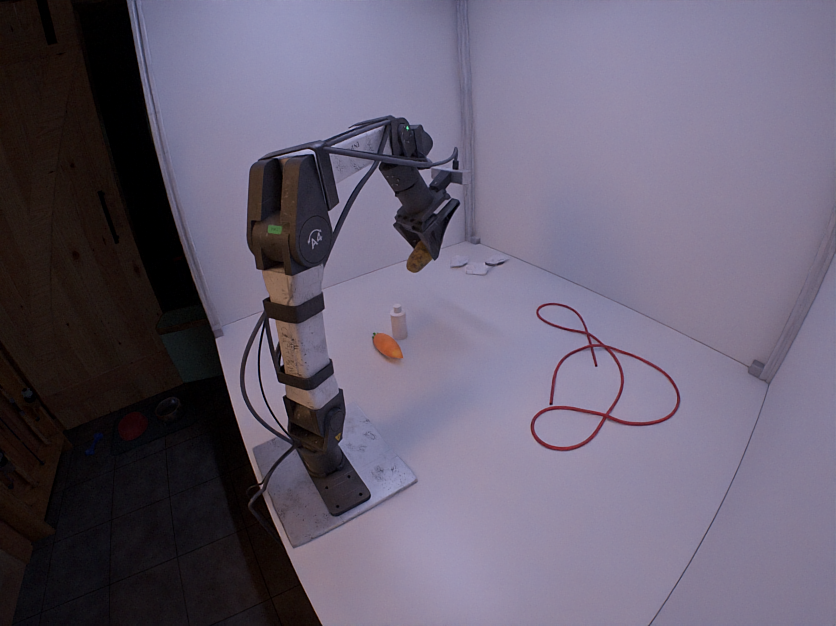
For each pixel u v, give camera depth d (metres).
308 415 0.483
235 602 0.859
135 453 1.371
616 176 0.822
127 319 1.505
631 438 0.557
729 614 0.158
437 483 0.530
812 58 0.367
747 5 0.411
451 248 1.353
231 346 0.883
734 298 0.654
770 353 0.604
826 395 0.226
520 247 1.214
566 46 0.770
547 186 1.024
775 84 0.435
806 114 0.412
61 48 0.882
